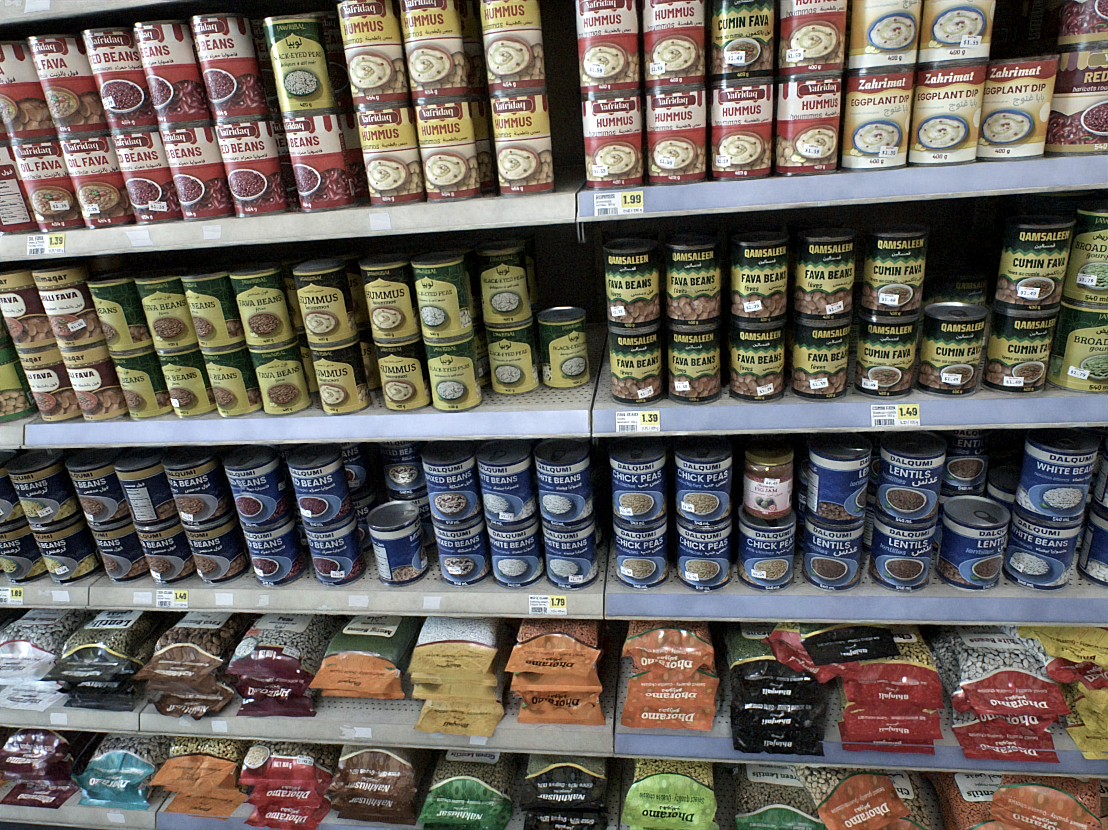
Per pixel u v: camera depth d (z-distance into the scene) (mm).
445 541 1176
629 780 1429
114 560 1281
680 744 1253
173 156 974
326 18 969
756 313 958
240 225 990
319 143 945
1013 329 933
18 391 1196
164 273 1106
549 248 1405
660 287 1206
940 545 1112
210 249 1498
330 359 1065
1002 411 950
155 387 1145
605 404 1050
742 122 871
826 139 869
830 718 1263
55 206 1032
